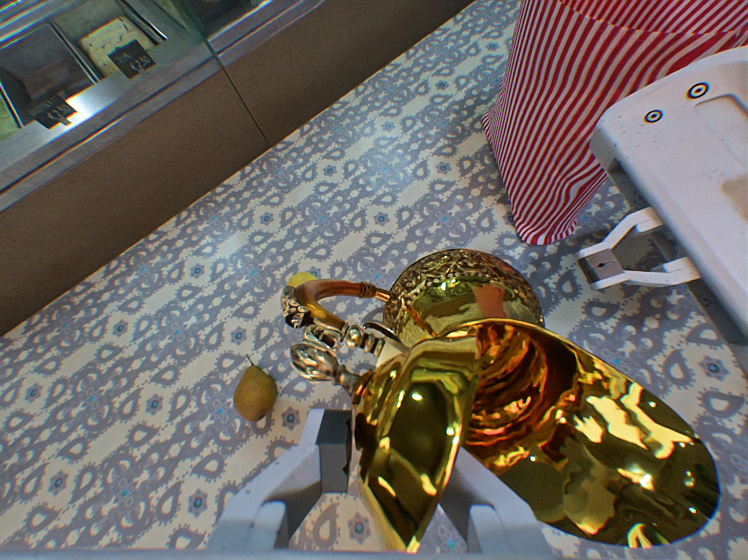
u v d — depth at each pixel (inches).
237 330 19.37
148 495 16.40
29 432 18.60
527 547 2.11
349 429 3.56
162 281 21.55
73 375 19.66
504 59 25.61
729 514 13.21
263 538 2.17
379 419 3.21
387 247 20.26
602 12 15.84
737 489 13.48
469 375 2.99
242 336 19.17
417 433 2.82
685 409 14.79
